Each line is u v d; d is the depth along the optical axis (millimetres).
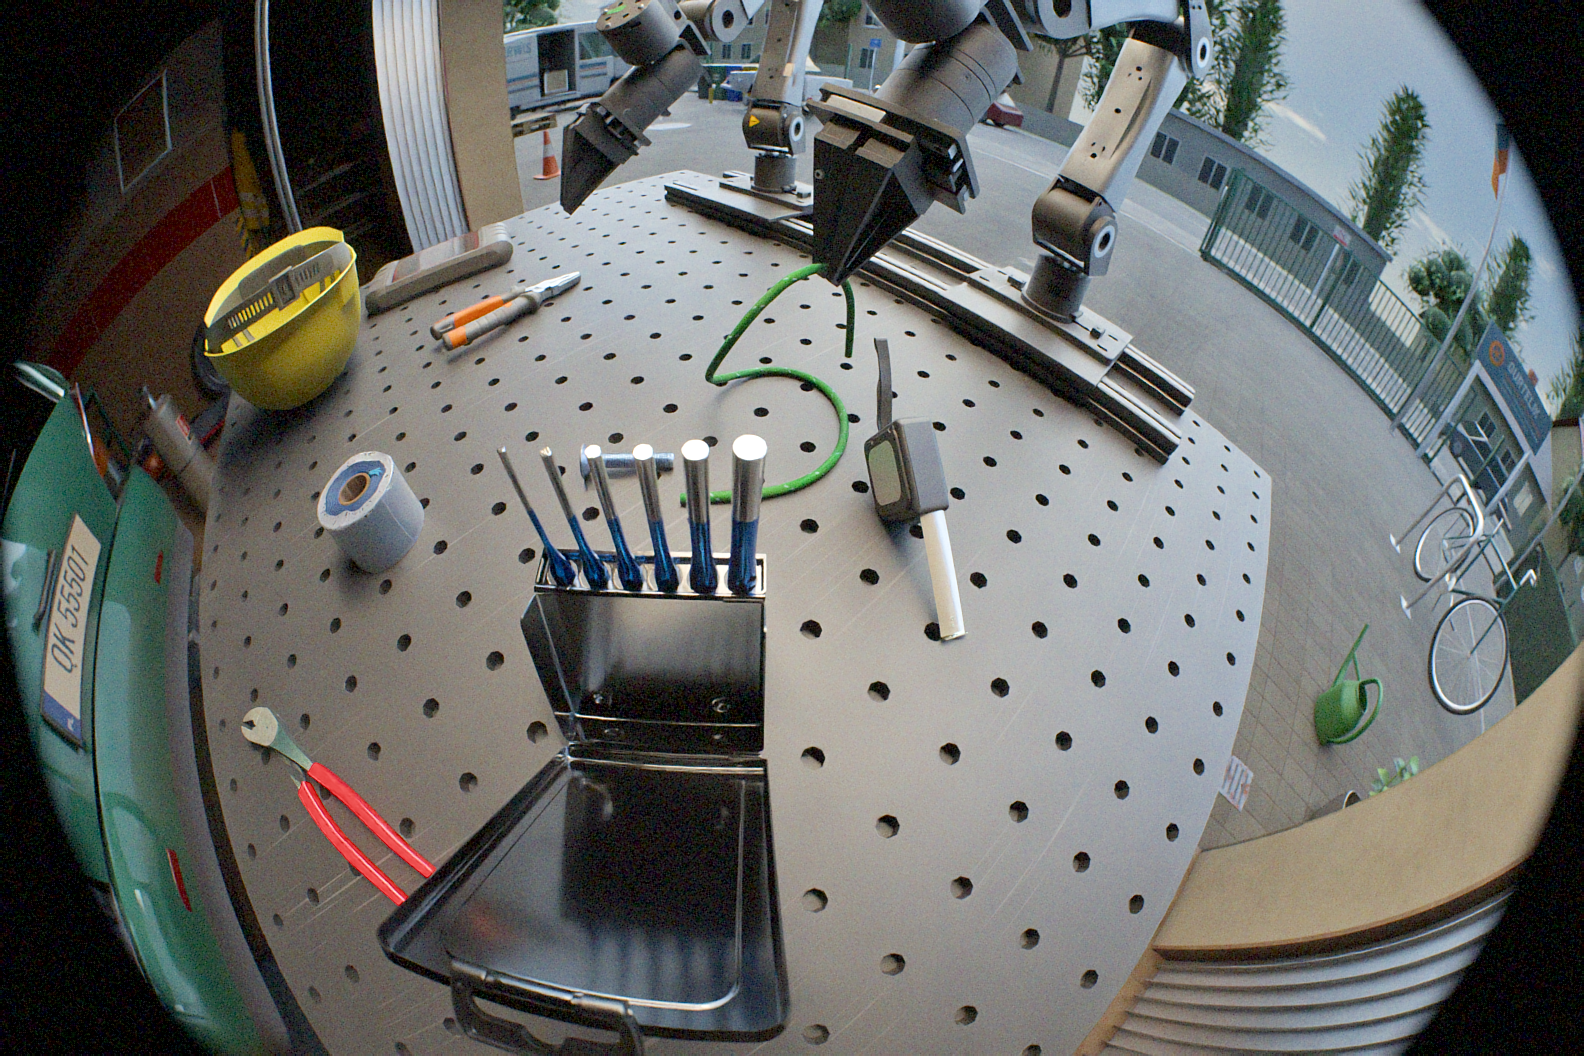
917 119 206
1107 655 275
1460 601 889
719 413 380
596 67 8002
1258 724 1003
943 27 173
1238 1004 319
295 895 115
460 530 291
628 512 314
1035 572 312
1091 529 341
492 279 527
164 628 446
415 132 1272
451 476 319
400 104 1117
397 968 116
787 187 632
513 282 519
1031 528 336
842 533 319
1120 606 300
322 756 177
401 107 1132
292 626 220
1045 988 151
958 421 402
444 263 495
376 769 185
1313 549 1503
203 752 564
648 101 354
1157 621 293
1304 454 2020
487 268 542
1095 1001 140
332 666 213
